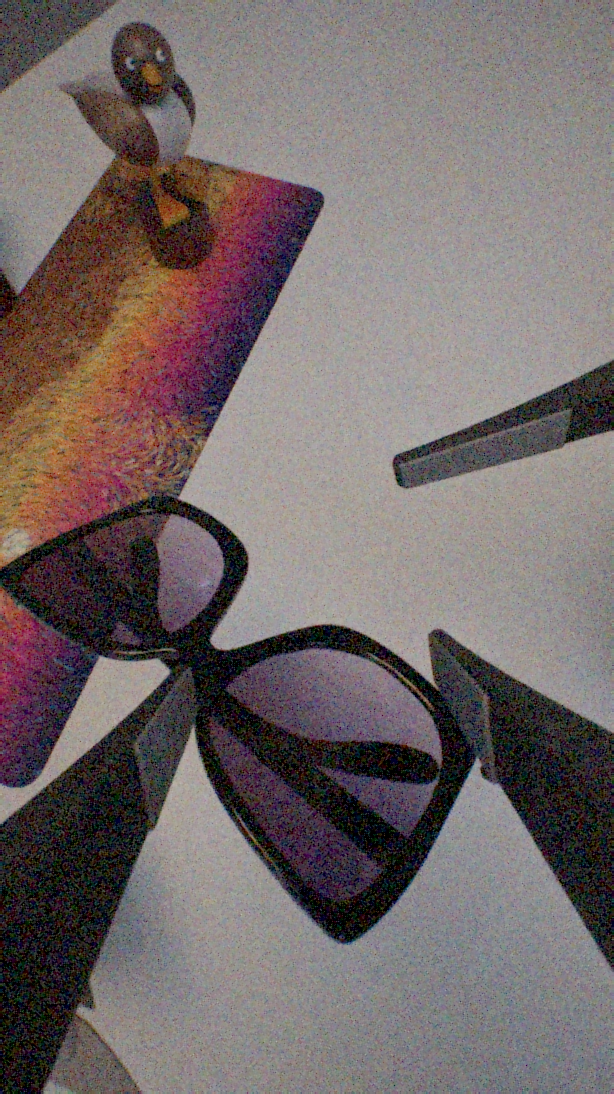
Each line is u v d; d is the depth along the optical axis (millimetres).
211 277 479
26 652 369
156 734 121
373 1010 303
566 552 393
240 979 308
